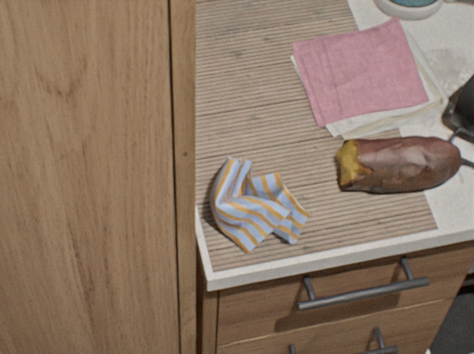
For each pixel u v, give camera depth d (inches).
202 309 47.34
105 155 30.94
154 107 29.45
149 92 28.79
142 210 34.26
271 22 51.43
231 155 46.53
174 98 29.32
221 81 49.05
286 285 46.96
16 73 26.69
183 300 41.11
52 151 30.09
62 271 36.57
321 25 51.46
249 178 42.90
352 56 49.45
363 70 48.94
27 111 28.18
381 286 46.25
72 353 42.98
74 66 27.02
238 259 43.38
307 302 45.61
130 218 34.52
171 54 27.73
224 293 46.07
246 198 42.38
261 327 50.54
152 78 28.27
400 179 44.49
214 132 47.25
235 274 42.97
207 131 47.27
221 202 42.39
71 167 31.05
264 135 47.27
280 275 44.04
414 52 50.22
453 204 45.49
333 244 44.00
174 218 35.25
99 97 28.43
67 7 25.04
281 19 51.58
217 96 48.50
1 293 36.89
